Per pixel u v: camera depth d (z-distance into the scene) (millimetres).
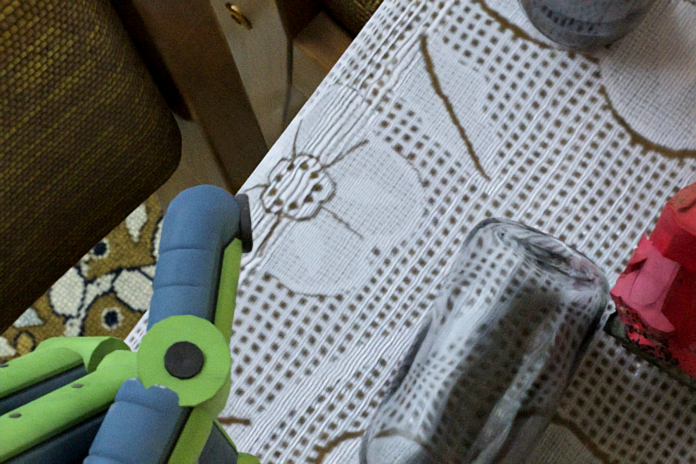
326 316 479
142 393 317
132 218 1239
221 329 325
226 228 330
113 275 1231
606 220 485
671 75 493
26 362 353
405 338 477
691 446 474
